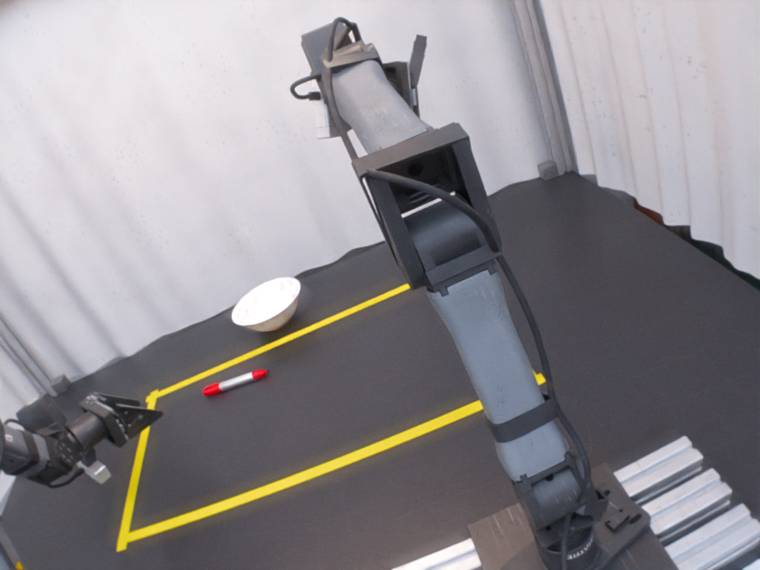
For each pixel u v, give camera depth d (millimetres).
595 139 1197
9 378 1297
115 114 1148
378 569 671
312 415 969
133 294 1367
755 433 620
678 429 676
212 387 1118
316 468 859
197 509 866
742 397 671
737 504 558
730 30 652
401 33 1196
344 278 1338
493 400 474
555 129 1329
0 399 1215
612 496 581
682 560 506
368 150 484
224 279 1397
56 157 1158
